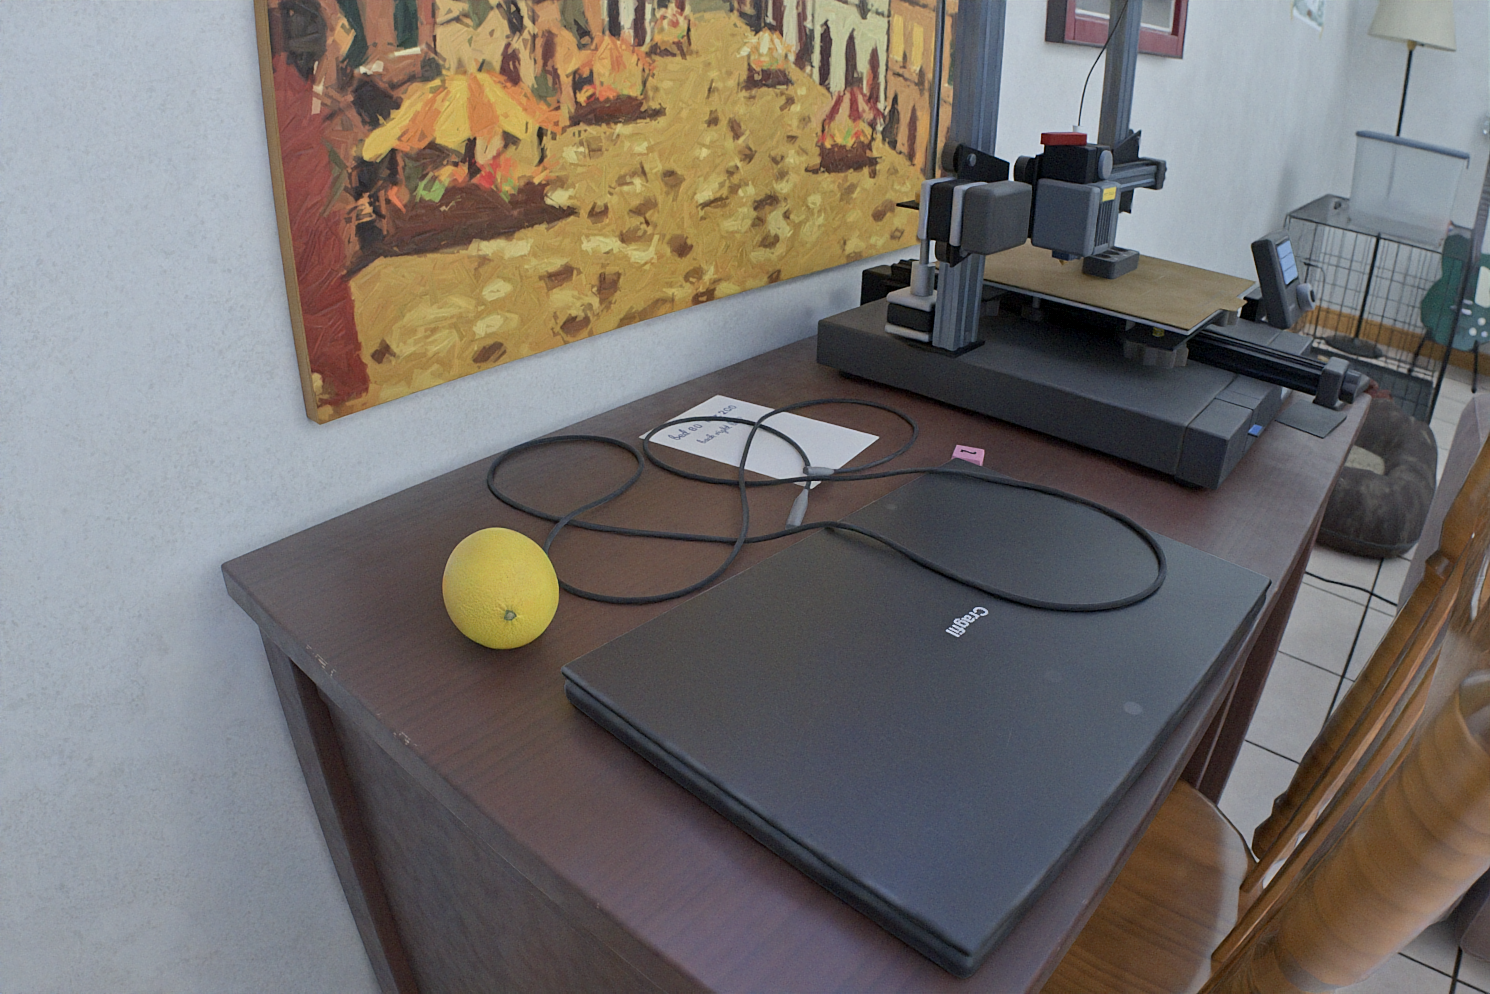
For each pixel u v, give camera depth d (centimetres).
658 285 77.7
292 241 53.0
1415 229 236.5
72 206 44.0
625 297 75.4
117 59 43.0
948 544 53.5
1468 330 311.9
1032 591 49.2
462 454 70.8
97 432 49.2
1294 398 83.0
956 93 65.8
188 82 46.5
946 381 75.5
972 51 63.6
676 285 79.3
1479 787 21.4
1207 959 62.1
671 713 40.5
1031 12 113.8
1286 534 59.5
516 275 66.6
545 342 70.7
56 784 52.6
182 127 47.2
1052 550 53.0
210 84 47.5
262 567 54.6
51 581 49.4
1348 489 197.6
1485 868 22.9
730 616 47.1
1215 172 201.1
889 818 35.1
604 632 49.7
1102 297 72.4
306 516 62.1
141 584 54.1
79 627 51.5
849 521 55.8
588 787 39.6
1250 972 31.9
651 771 40.6
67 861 54.3
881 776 37.2
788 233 88.1
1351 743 57.5
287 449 59.4
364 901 65.7
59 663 51.0
